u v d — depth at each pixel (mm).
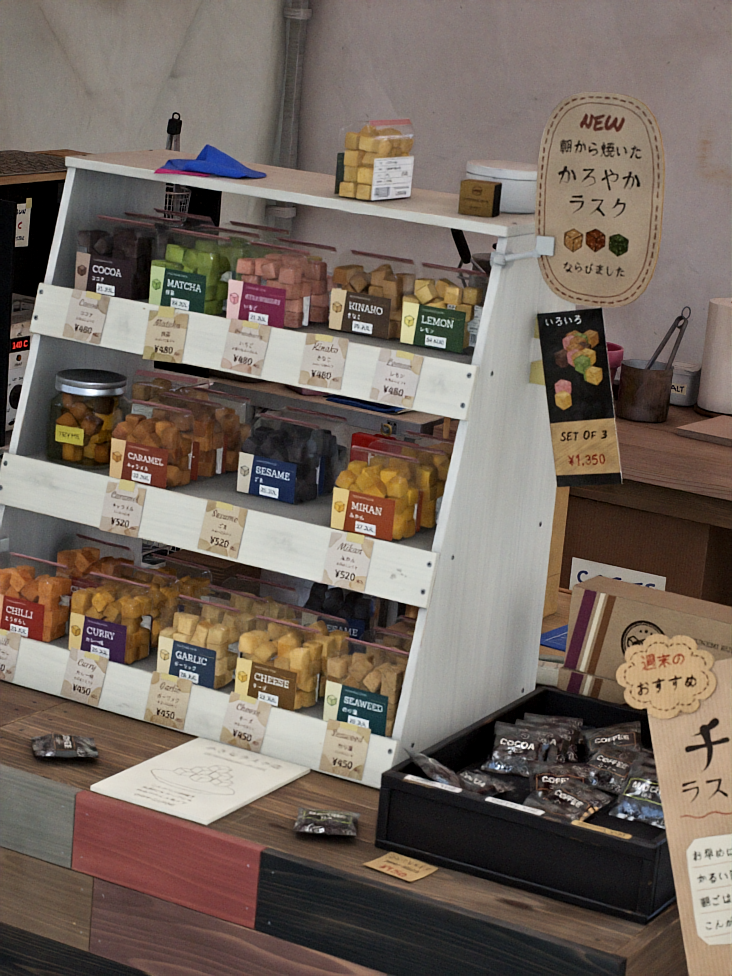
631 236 2647
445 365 2746
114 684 2917
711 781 2391
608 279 2670
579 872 2472
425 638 2748
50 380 3054
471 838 2527
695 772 2399
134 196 3131
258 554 2839
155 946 2635
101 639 2947
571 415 2826
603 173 2654
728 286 5477
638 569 4887
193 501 2886
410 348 2836
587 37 5574
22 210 4888
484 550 2833
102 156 3044
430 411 2750
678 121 5477
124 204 3116
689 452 4918
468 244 5792
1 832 2719
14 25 5038
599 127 2648
